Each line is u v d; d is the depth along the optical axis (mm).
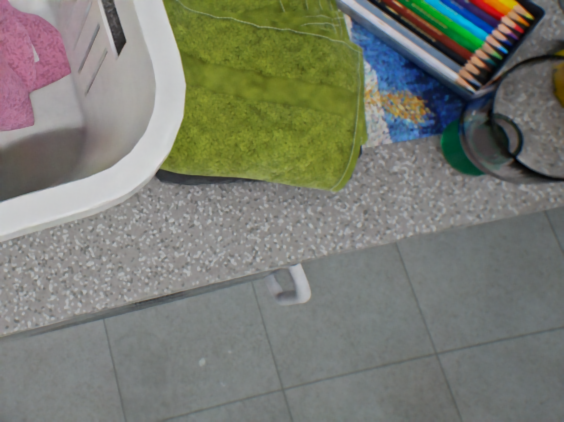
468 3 688
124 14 489
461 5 691
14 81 607
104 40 544
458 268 1545
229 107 596
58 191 435
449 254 1552
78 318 880
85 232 629
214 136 586
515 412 1480
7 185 633
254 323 1496
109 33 534
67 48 654
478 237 1564
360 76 622
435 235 1561
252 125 589
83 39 598
